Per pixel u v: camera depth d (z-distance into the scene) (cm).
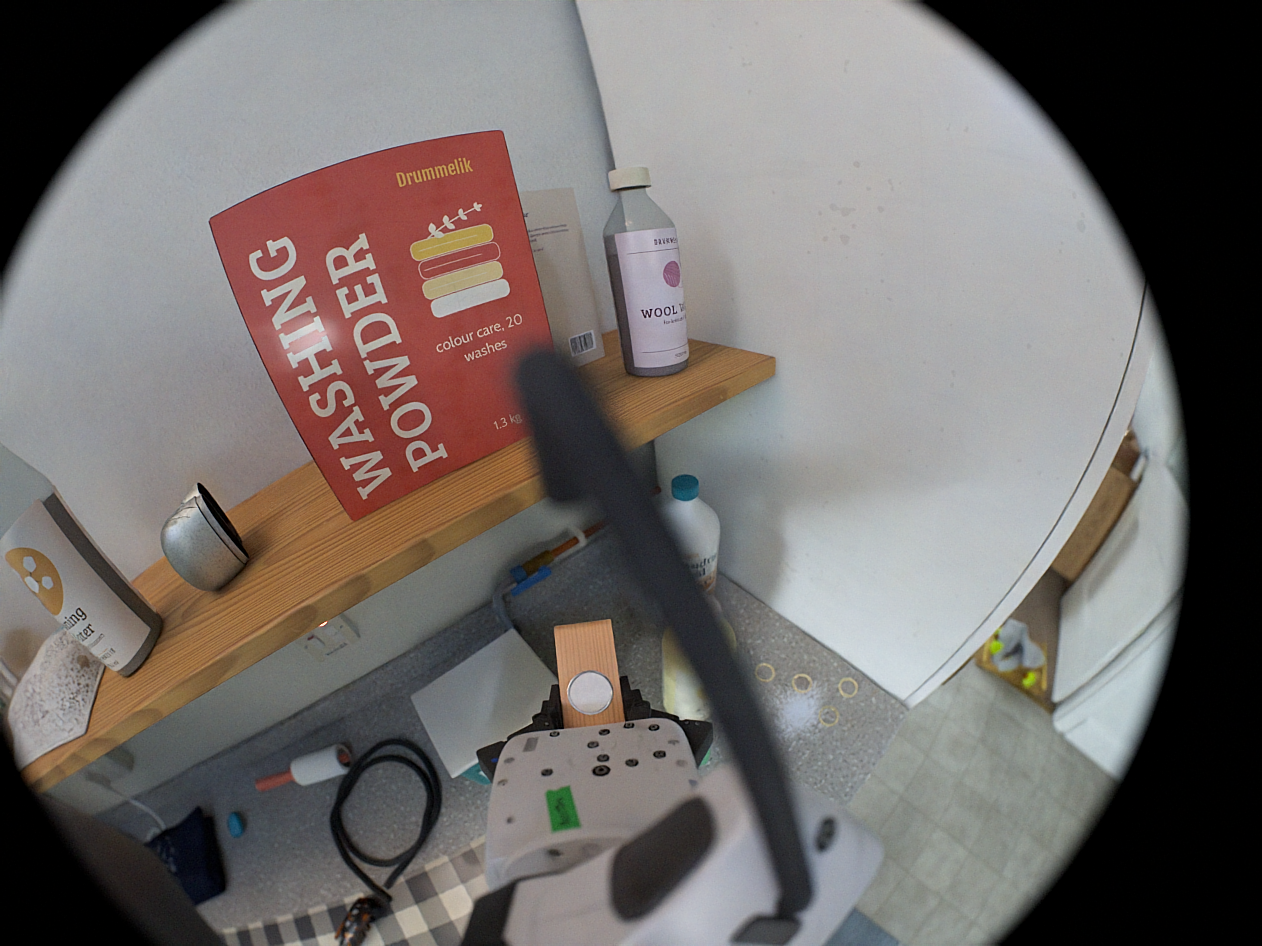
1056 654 74.6
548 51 26.2
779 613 57.6
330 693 53.2
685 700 41.1
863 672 44.5
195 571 19.0
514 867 9.1
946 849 50.9
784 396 39.0
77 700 11.7
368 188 15.1
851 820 5.5
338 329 18.6
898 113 11.7
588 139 36.3
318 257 15.8
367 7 13.2
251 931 19.9
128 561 26.4
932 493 27.4
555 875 7.1
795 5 9.4
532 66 26.9
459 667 50.0
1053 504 15.7
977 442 21.3
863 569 39.1
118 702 12.9
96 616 12.7
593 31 23.5
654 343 32.1
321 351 18.7
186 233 18.7
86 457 19.6
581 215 42.1
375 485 24.6
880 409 29.3
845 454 35.3
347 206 15.1
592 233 44.3
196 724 38.2
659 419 28.9
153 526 27.9
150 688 14.2
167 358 23.2
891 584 35.8
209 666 16.0
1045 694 67.0
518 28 22.5
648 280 28.5
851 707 41.1
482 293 22.2
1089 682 45.8
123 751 28.3
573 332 38.9
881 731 36.6
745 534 56.8
